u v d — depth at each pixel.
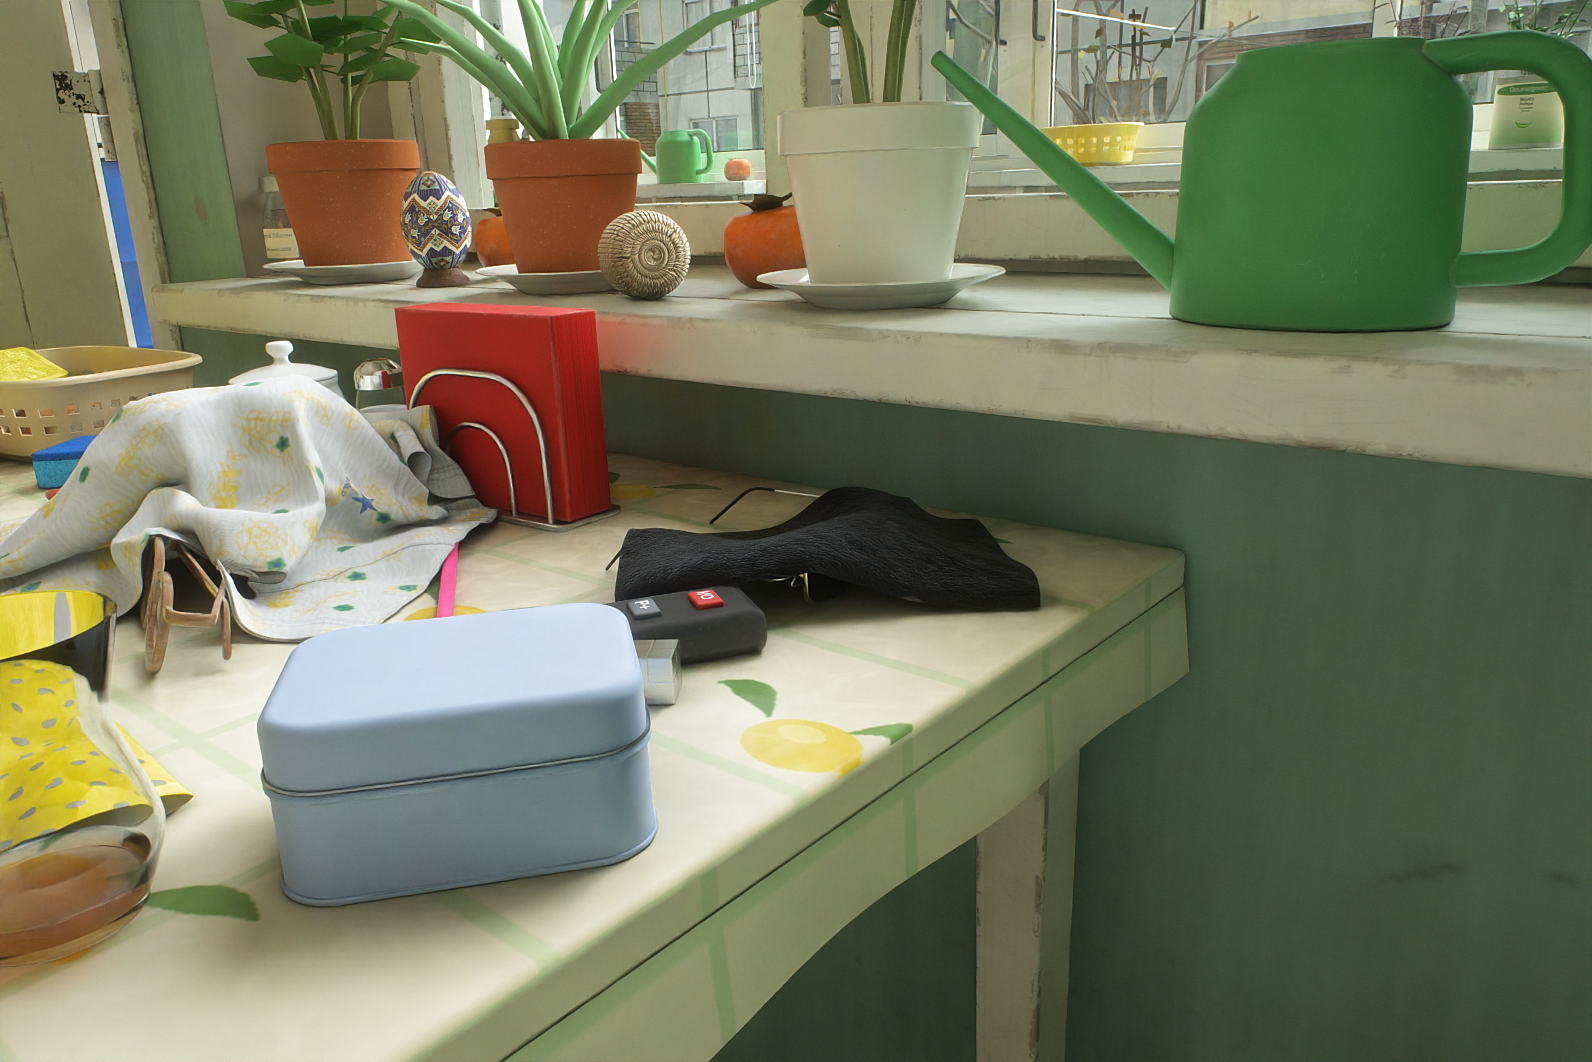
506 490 0.732
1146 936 0.716
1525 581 0.536
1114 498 0.659
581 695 0.340
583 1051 0.325
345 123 1.108
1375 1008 0.632
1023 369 0.565
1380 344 0.500
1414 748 0.586
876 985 0.884
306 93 1.274
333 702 0.339
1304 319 0.540
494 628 0.392
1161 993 0.719
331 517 0.678
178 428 0.630
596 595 0.590
